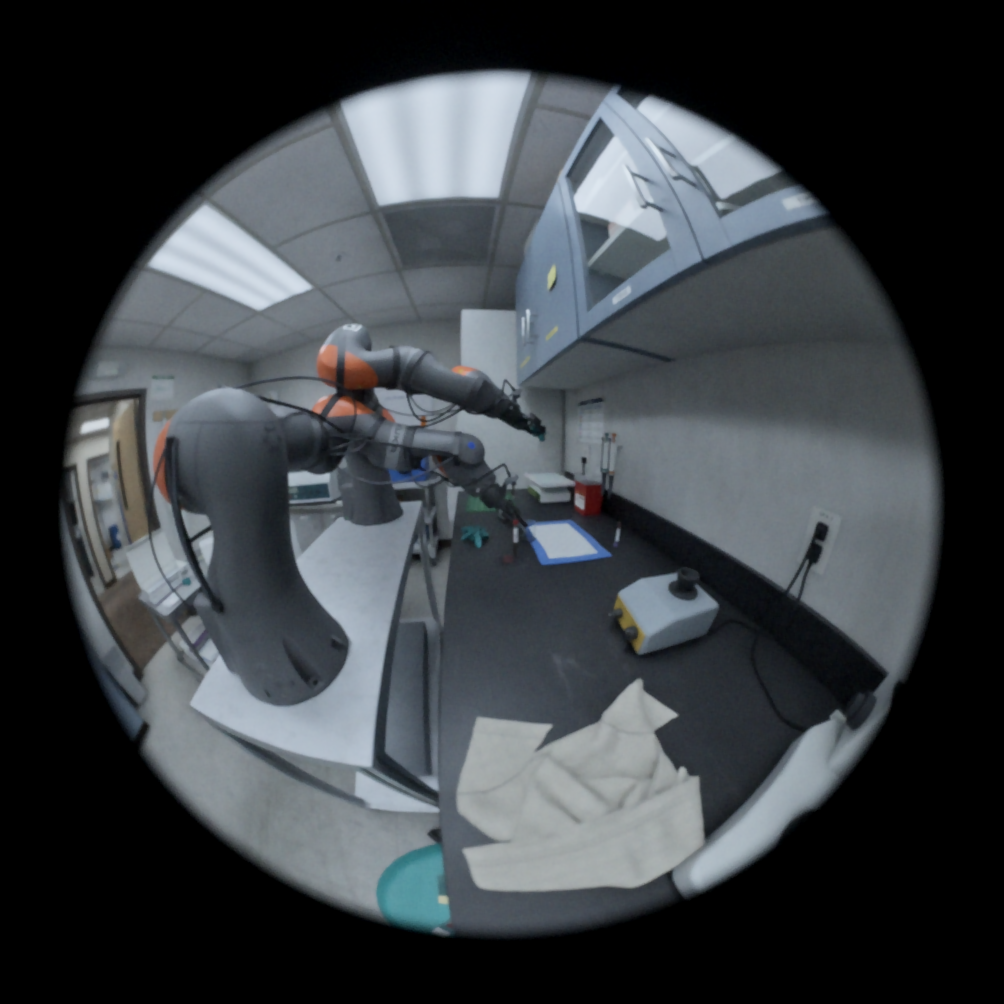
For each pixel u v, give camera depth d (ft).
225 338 3.082
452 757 0.622
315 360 6.204
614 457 2.615
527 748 0.663
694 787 0.286
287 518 0.860
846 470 0.441
